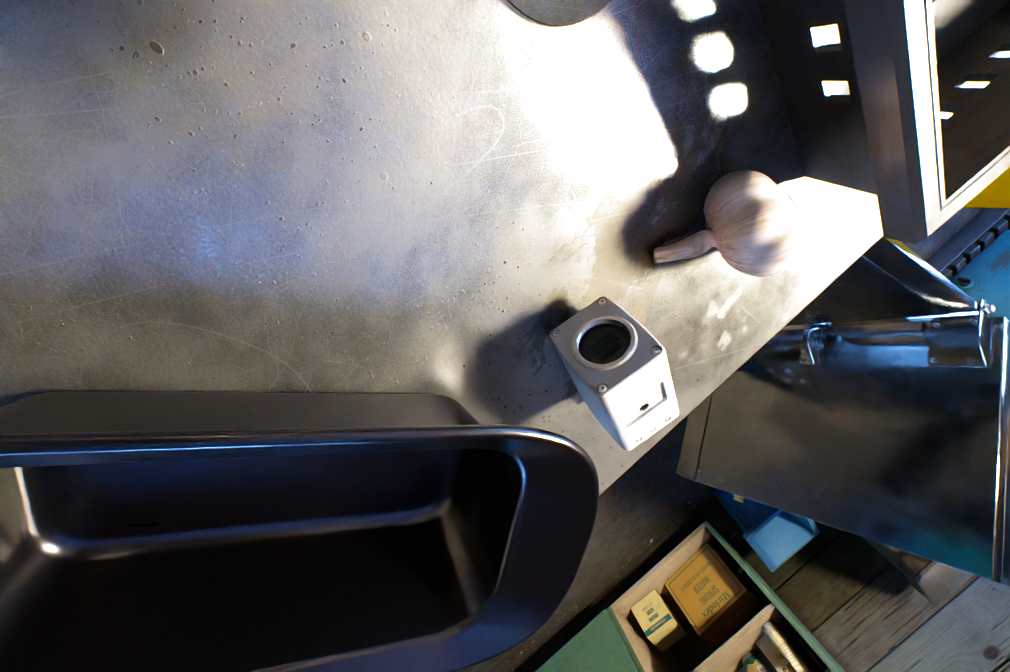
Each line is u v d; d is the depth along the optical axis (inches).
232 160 6.24
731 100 8.40
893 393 36.90
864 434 37.67
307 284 7.25
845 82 8.87
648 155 8.31
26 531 7.19
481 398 9.33
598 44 7.21
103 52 5.38
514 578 8.06
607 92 7.58
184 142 5.99
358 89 6.39
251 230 6.67
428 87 6.67
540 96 7.25
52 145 5.57
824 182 10.00
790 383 45.27
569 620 76.21
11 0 4.97
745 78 8.31
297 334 7.53
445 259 7.84
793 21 7.45
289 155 6.44
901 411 35.93
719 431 50.74
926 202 7.26
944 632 61.60
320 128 6.43
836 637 68.11
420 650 7.99
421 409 7.75
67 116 5.51
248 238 6.70
